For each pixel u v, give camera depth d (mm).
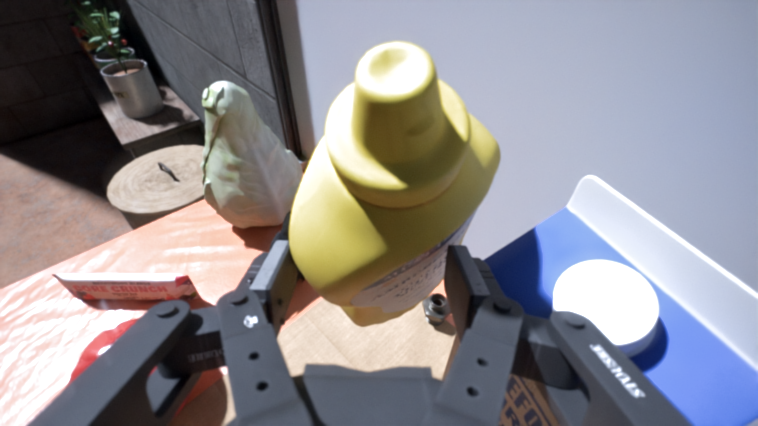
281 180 446
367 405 77
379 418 74
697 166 190
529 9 219
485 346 86
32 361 363
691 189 197
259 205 436
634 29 184
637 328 106
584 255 137
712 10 160
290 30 446
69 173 2072
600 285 117
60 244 1671
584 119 223
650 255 122
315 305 401
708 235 200
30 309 407
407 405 77
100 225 1758
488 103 272
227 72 1023
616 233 132
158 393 100
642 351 114
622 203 126
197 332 102
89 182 2008
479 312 105
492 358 82
